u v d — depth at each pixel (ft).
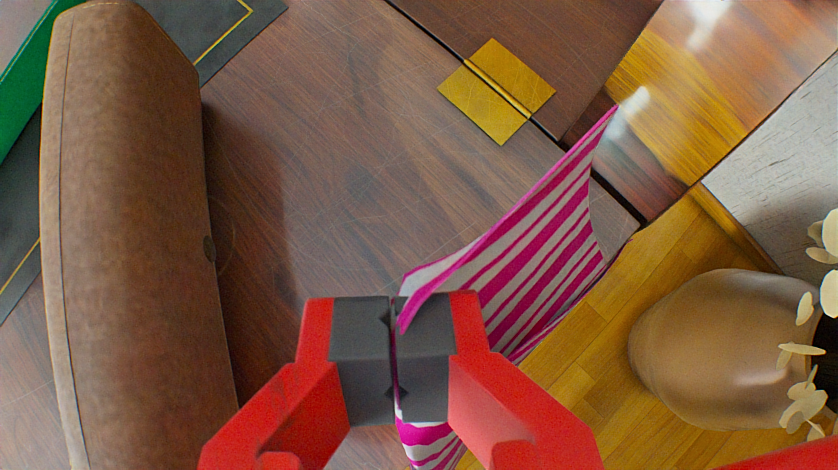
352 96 0.836
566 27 0.837
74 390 0.429
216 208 0.816
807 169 2.230
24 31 0.766
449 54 0.839
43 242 0.465
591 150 0.386
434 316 0.276
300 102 0.841
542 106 0.812
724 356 1.845
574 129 0.772
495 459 0.195
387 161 0.811
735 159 2.728
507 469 0.191
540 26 0.840
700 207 3.362
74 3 0.826
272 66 0.859
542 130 0.813
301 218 0.803
